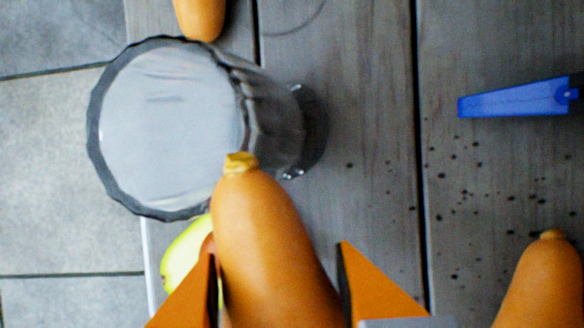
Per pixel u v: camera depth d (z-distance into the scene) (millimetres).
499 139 440
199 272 260
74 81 1523
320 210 486
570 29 420
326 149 480
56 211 1583
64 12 1513
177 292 250
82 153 1538
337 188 480
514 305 414
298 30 477
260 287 254
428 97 452
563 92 397
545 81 400
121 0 1459
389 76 459
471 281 456
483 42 437
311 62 476
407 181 462
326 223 486
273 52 485
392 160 464
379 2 456
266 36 486
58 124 1552
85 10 1493
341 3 465
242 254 256
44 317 1632
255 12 494
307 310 253
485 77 438
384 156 466
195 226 494
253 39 491
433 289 465
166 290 493
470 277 455
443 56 446
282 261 253
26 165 1598
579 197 428
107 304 1563
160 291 542
